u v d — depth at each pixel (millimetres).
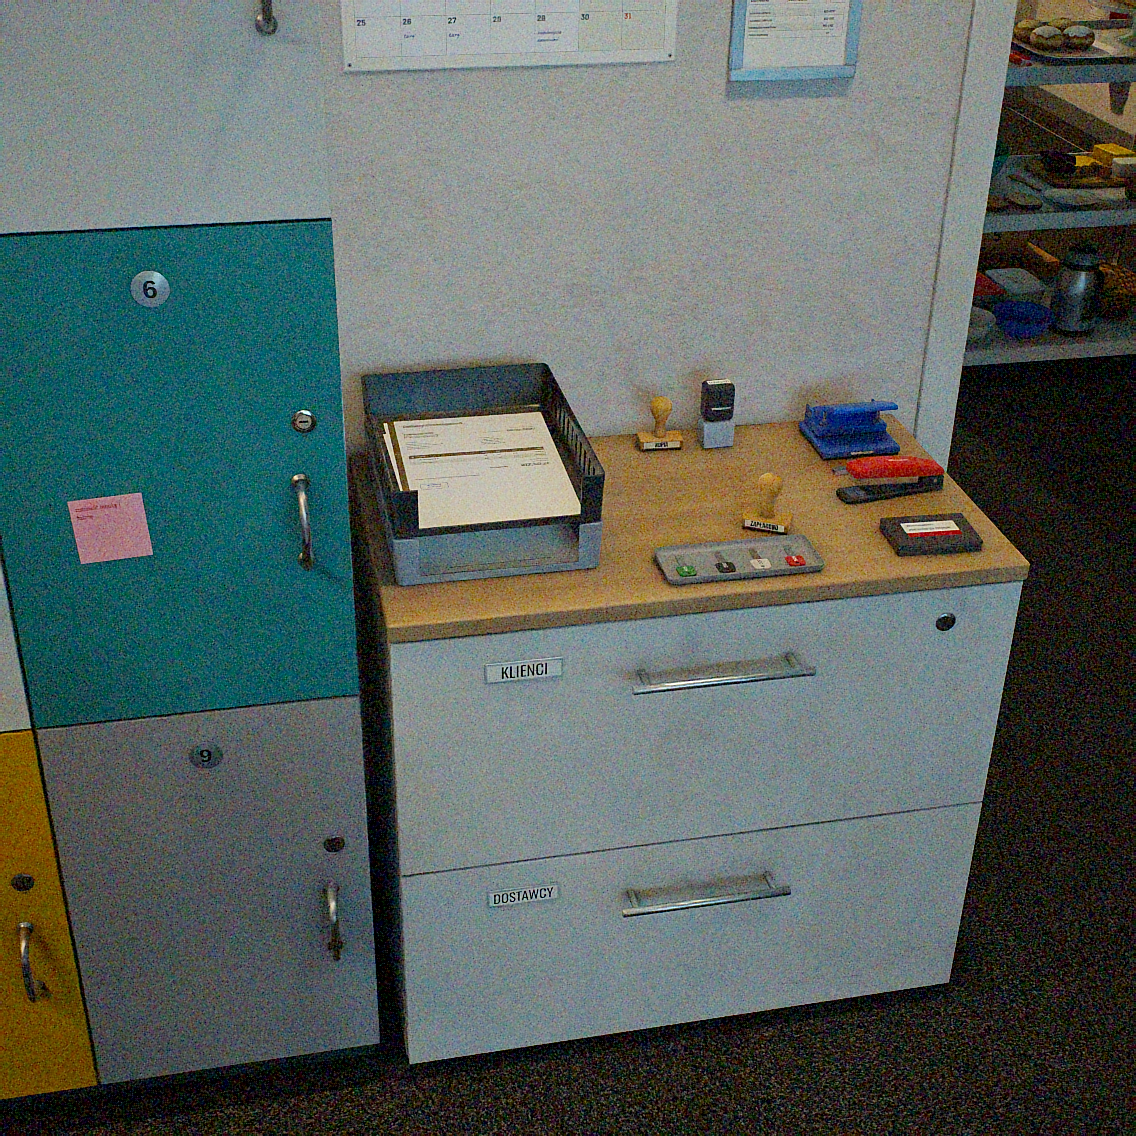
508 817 2023
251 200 1569
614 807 2052
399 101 2006
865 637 2002
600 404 2277
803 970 2277
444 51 1985
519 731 1960
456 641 1875
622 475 2183
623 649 1932
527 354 2214
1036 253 4816
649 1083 2226
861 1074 2247
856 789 2126
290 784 1926
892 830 2178
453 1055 2212
